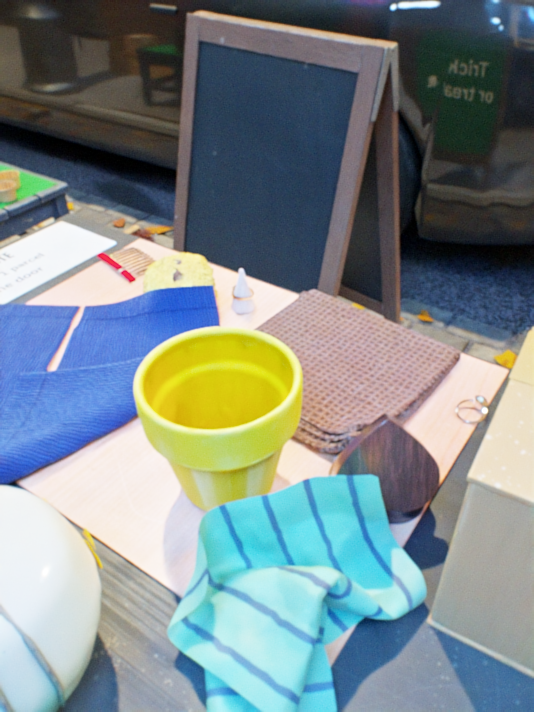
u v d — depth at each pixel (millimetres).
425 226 2148
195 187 1574
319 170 1302
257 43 1309
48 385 505
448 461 444
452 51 1775
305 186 1339
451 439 461
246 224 1490
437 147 1949
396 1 1808
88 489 430
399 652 339
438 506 416
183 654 341
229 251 1557
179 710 318
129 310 582
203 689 326
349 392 489
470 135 1875
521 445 284
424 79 1868
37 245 713
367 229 1523
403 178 2103
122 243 718
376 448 372
